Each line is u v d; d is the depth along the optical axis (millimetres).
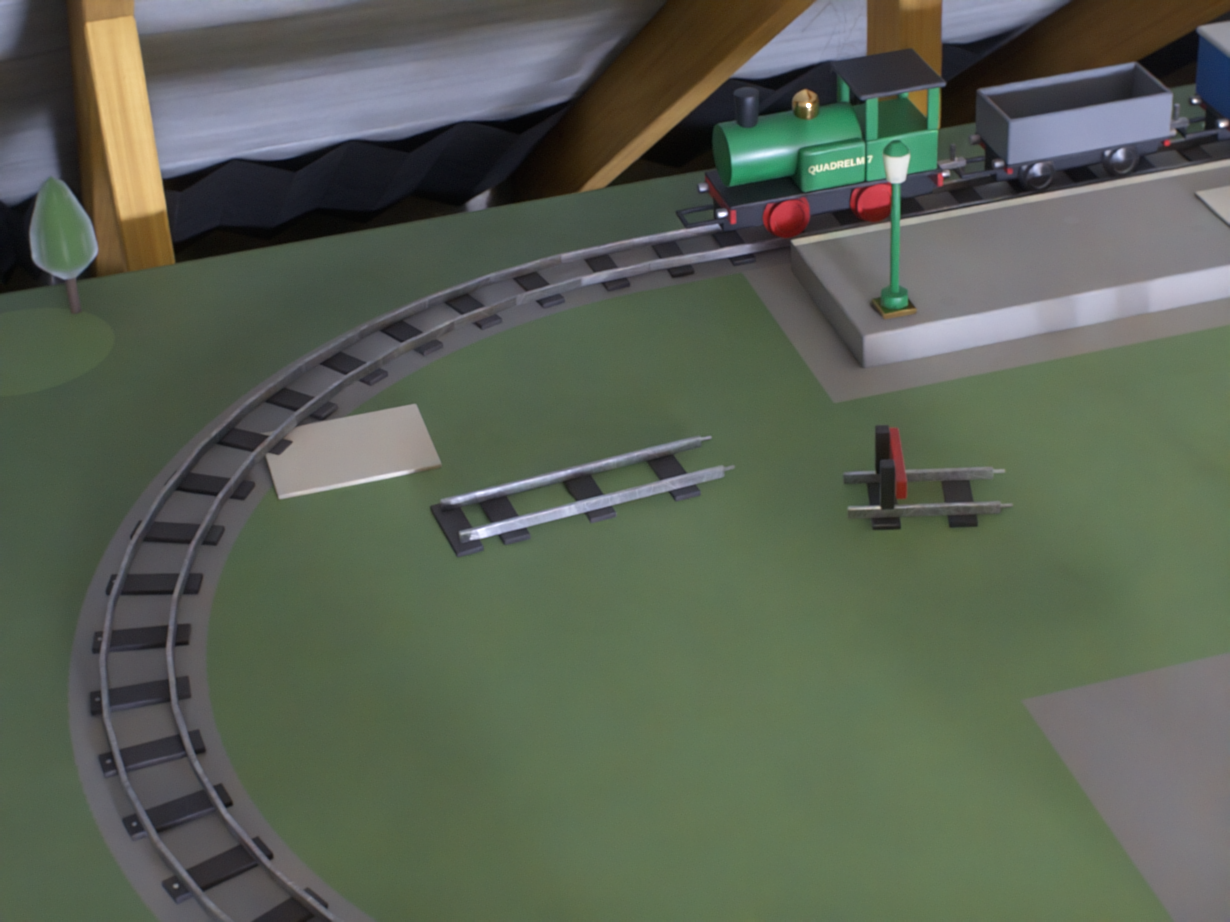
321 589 1363
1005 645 1289
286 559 1389
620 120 2798
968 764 1211
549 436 1483
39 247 1600
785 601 1331
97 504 1446
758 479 1432
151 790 1227
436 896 1152
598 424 1491
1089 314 1555
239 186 3061
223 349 1591
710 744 1234
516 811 1199
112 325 1625
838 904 1133
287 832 1195
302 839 1190
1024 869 1146
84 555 1403
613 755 1231
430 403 1522
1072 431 1457
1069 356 1529
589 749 1235
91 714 1280
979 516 1388
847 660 1285
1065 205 1646
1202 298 1573
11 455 1496
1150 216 1626
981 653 1284
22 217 3000
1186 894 1127
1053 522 1380
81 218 1601
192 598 1362
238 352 1587
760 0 2201
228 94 2522
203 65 2363
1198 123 1792
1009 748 1219
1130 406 1477
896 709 1249
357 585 1364
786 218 1649
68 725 1274
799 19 2740
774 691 1267
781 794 1199
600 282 1631
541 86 2848
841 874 1150
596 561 1371
